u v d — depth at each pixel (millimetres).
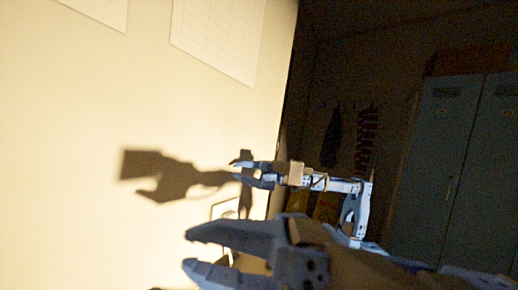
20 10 133
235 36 323
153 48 213
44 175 157
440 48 1581
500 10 1382
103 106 183
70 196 174
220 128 333
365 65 1935
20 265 154
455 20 1529
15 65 135
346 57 2055
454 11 1530
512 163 1043
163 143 244
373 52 1893
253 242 92
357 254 70
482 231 1105
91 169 184
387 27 1823
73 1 153
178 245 296
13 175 143
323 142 2052
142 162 225
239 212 439
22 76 139
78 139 172
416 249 1289
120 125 198
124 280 231
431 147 1256
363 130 1833
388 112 1798
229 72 325
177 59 241
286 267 78
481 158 1115
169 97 240
